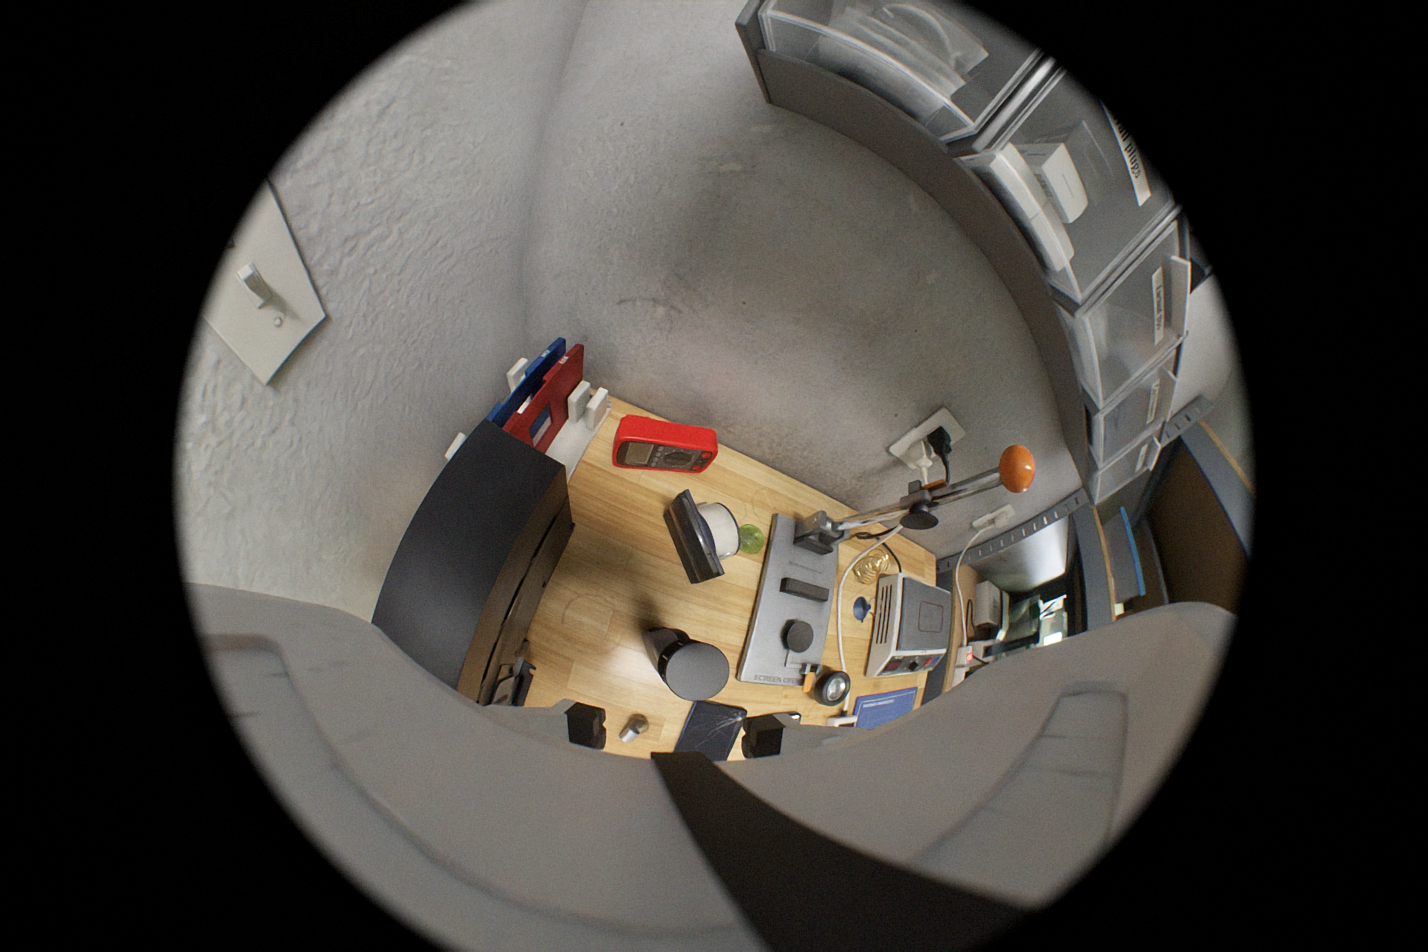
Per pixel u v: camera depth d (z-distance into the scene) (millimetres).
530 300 279
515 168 73
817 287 216
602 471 364
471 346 224
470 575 98
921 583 412
